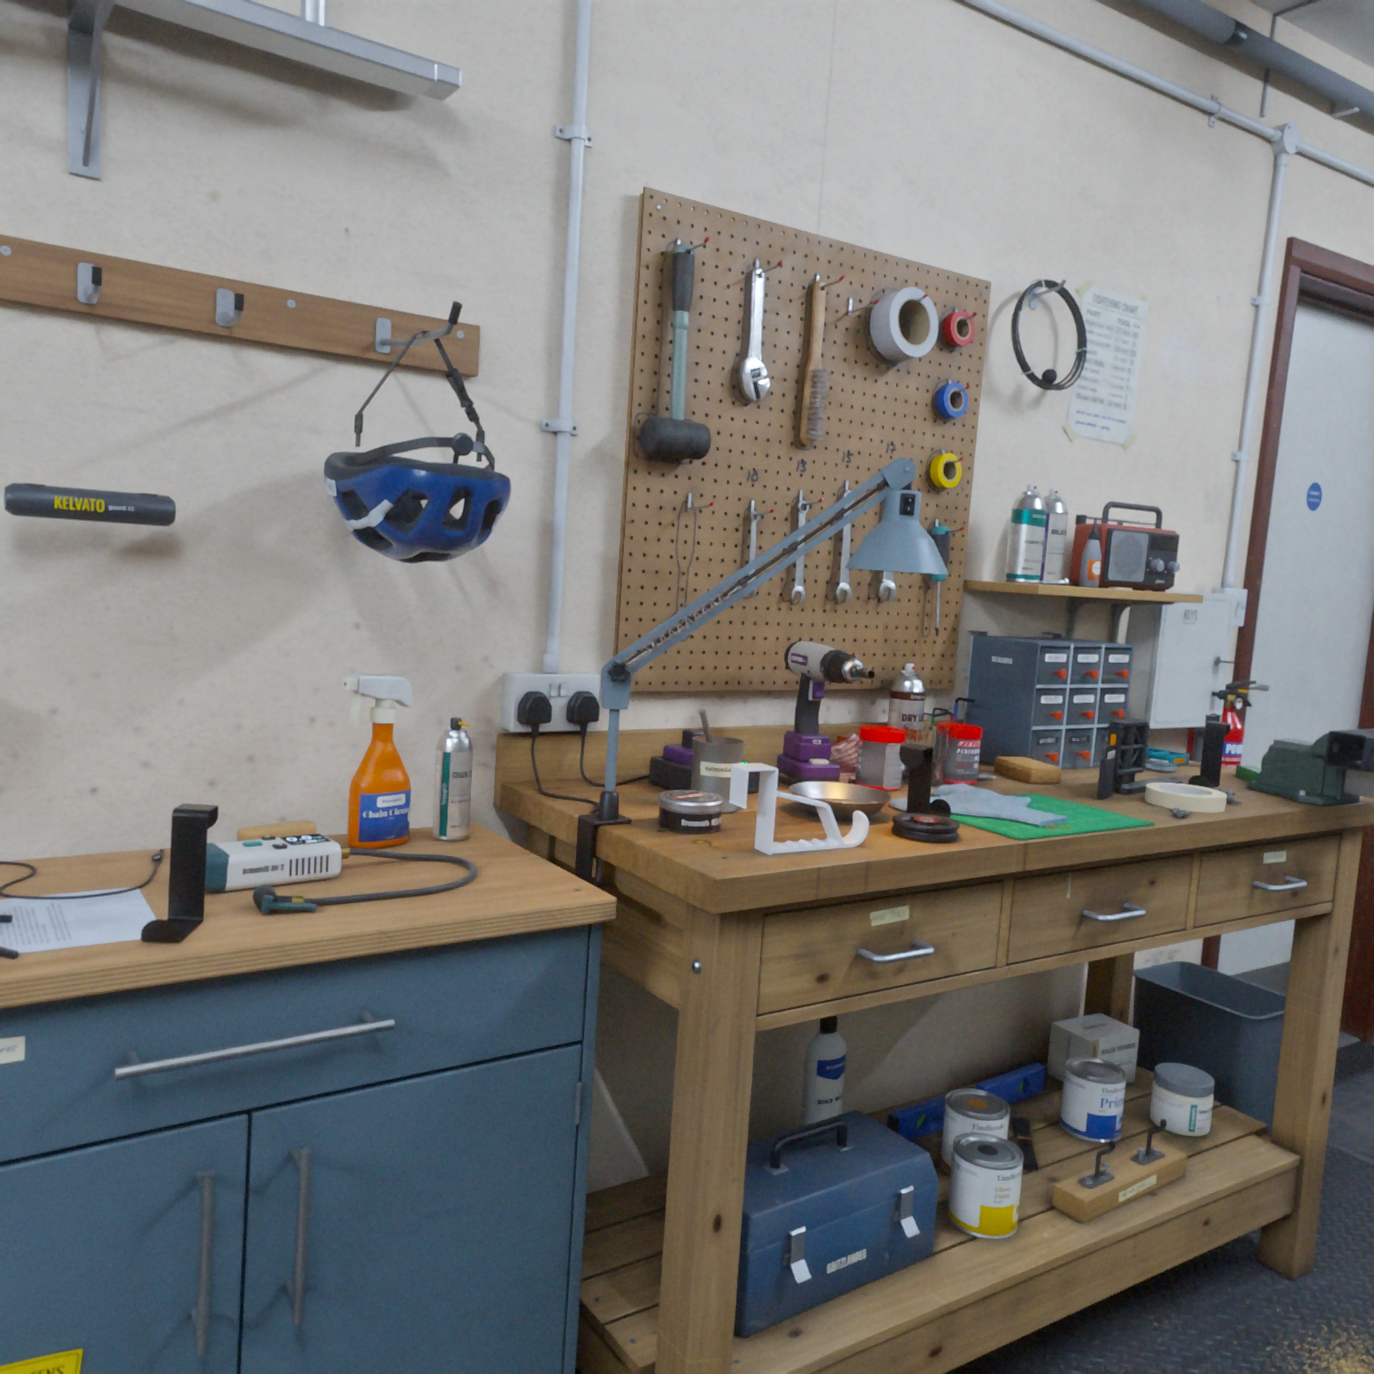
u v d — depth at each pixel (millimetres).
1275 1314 2088
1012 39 2173
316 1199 1223
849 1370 1566
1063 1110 2208
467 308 1653
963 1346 1694
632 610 1835
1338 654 3294
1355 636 3332
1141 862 1786
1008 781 2043
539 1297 1394
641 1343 1529
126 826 1487
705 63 1819
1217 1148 2176
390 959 1235
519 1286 1376
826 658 1778
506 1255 1361
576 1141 1402
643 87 1765
